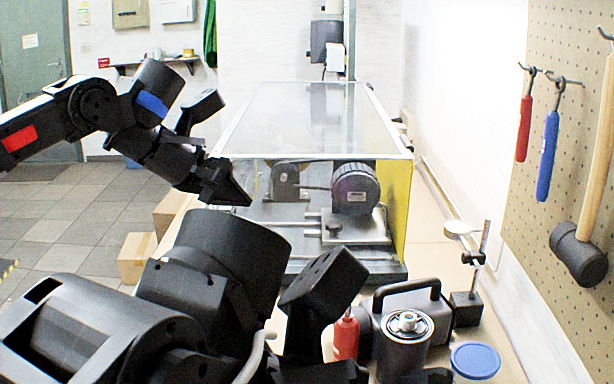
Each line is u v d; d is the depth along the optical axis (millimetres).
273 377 211
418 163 1611
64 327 132
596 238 479
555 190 593
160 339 138
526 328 709
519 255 713
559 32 549
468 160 1066
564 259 475
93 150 4086
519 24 731
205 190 539
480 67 956
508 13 773
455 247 1077
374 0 1816
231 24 1860
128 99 458
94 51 3699
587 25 472
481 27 927
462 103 1100
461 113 1112
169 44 3697
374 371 705
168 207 2106
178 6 3438
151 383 129
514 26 753
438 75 1314
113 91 451
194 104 534
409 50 1710
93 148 4078
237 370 180
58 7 3509
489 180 927
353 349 645
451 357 655
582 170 516
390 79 1955
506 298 811
